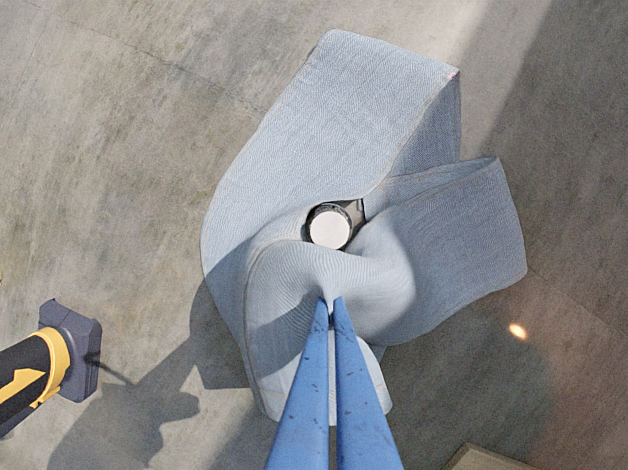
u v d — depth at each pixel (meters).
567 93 0.287
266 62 0.300
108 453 0.351
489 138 0.297
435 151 0.299
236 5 0.295
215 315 0.324
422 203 0.299
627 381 0.314
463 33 0.288
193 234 0.318
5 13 0.303
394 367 0.322
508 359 0.317
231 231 0.313
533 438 0.325
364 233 0.253
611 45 0.279
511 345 0.315
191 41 0.300
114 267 0.325
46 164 0.318
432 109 0.295
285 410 0.094
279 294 0.170
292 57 0.298
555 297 0.308
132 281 0.325
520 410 0.322
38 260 0.329
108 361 0.336
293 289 0.163
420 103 0.279
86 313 0.332
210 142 0.309
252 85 0.302
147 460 0.348
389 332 0.235
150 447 0.345
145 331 0.330
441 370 0.321
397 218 0.288
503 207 0.282
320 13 0.292
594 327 0.309
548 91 0.289
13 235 0.328
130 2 0.297
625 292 0.304
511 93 0.291
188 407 0.336
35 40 0.305
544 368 0.316
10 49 0.307
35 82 0.310
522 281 0.309
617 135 0.288
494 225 0.288
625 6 0.274
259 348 0.186
